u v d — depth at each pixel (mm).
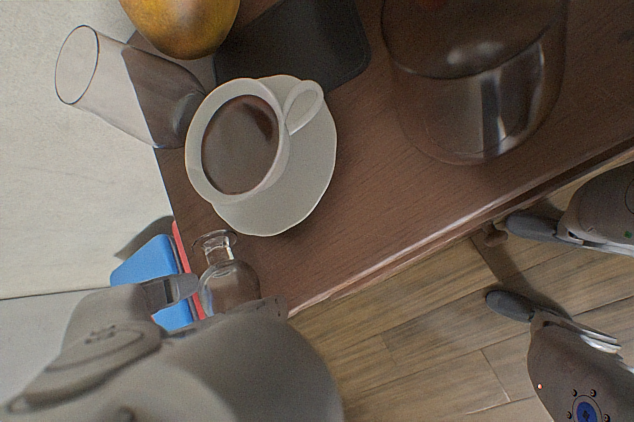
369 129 259
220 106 265
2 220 662
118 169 673
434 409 978
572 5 201
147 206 843
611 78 189
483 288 945
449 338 976
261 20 324
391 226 243
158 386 64
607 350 519
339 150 270
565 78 199
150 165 705
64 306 1056
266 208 288
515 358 892
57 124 521
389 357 1057
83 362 90
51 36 410
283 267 286
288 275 283
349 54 272
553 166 198
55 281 991
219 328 88
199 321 183
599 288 822
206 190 258
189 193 355
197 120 266
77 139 562
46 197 655
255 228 284
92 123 547
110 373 89
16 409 85
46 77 451
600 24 194
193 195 351
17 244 751
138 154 659
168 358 71
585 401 318
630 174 335
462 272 976
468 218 219
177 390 63
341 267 259
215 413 60
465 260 975
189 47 301
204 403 61
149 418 64
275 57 311
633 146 390
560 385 356
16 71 429
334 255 263
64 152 575
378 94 258
